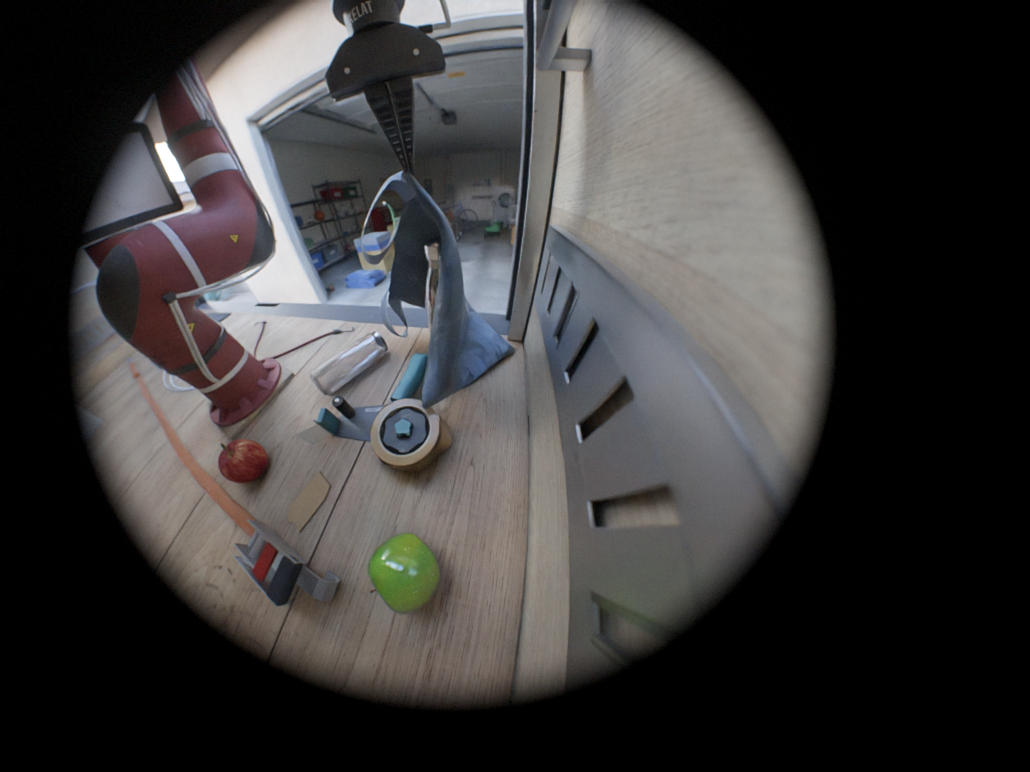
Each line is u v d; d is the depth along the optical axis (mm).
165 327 166
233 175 203
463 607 125
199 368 232
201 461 228
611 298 95
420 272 350
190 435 264
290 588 102
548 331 216
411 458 224
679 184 52
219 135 162
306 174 3010
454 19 528
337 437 295
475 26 574
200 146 146
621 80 64
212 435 273
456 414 324
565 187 194
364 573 151
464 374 361
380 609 122
